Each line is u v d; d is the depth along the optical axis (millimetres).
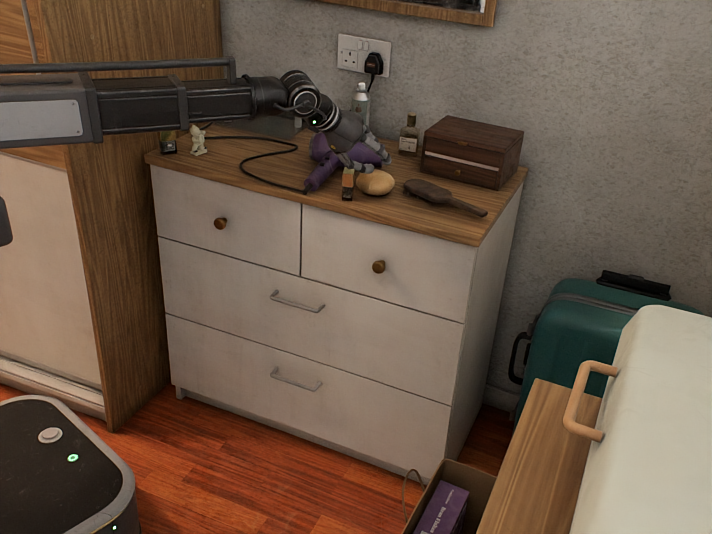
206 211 1815
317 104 1425
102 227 1821
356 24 1901
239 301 1909
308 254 1744
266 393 2027
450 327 1669
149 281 2052
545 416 891
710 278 1826
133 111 1292
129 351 2055
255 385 2030
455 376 1727
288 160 1828
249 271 1847
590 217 1875
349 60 1940
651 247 1848
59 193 1805
